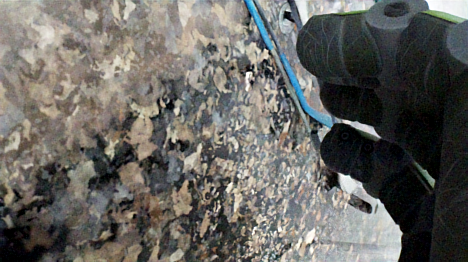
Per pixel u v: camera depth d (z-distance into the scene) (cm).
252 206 13.0
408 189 8.0
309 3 17.9
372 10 6.1
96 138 8.7
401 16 5.4
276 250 14.1
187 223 10.6
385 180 8.8
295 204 15.4
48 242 7.5
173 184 10.3
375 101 8.8
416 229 7.4
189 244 10.5
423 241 6.7
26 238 7.1
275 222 14.1
